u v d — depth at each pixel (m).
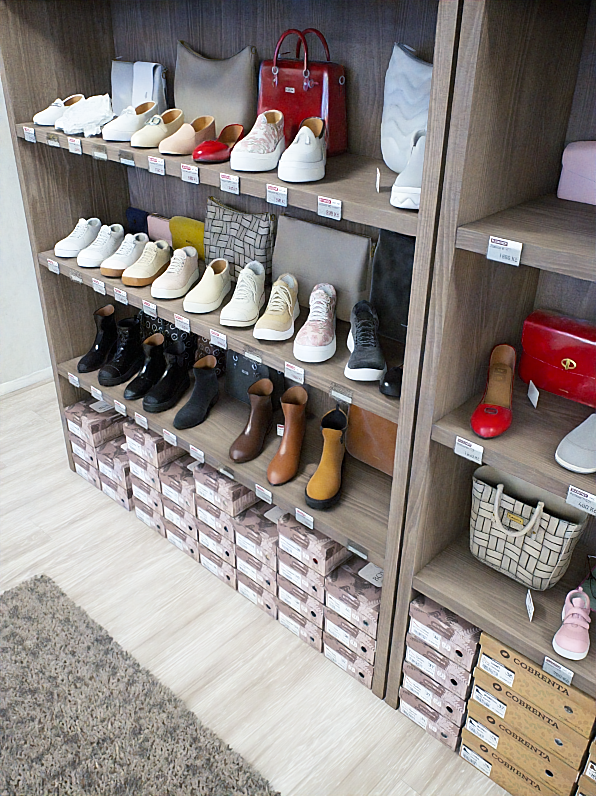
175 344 2.643
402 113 1.721
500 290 1.625
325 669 2.218
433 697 1.956
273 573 2.286
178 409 2.553
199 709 2.088
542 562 1.731
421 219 1.429
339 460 2.145
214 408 2.563
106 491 2.962
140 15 2.413
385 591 1.928
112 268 2.373
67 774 1.888
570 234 1.348
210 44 2.239
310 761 1.951
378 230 2.048
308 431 2.435
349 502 2.096
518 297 1.712
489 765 1.893
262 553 2.295
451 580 1.820
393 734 2.025
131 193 2.815
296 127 1.963
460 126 1.300
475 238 1.364
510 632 1.673
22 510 2.880
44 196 2.568
